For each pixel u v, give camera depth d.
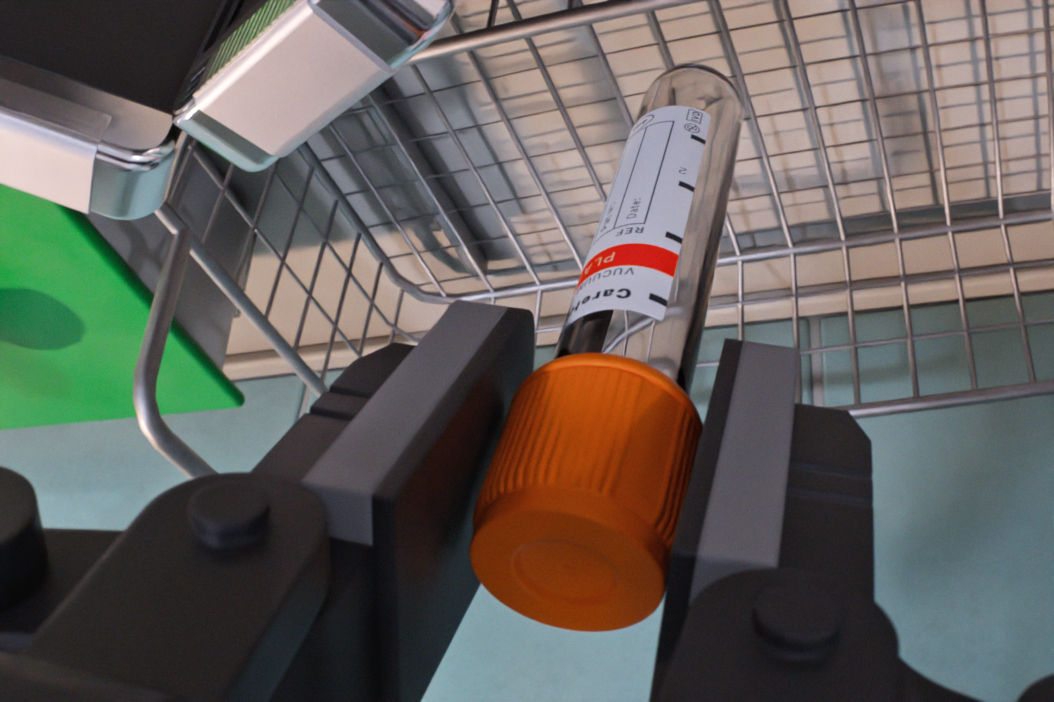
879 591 0.237
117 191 0.131
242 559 0.063
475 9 0.223
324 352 0.326
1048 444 0.242
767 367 0.092
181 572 0.062
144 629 0.057
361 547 0.074
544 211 0.272
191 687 0.053
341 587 0.069
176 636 0.056
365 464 0.076
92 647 0.055
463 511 0.090
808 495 0.083
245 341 0.333
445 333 0.096
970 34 0.211
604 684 0.245
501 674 0.255
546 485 0.084
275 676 0.059
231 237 0.267
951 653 0.222
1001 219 0.242
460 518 0.089
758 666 0.057
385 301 0.309
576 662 0.251
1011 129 0.230
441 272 0.296
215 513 0.065
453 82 0.240
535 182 0.252
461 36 0.160
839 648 0.058
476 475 0.092
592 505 0.082
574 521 0.082
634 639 0.250
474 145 0.256
